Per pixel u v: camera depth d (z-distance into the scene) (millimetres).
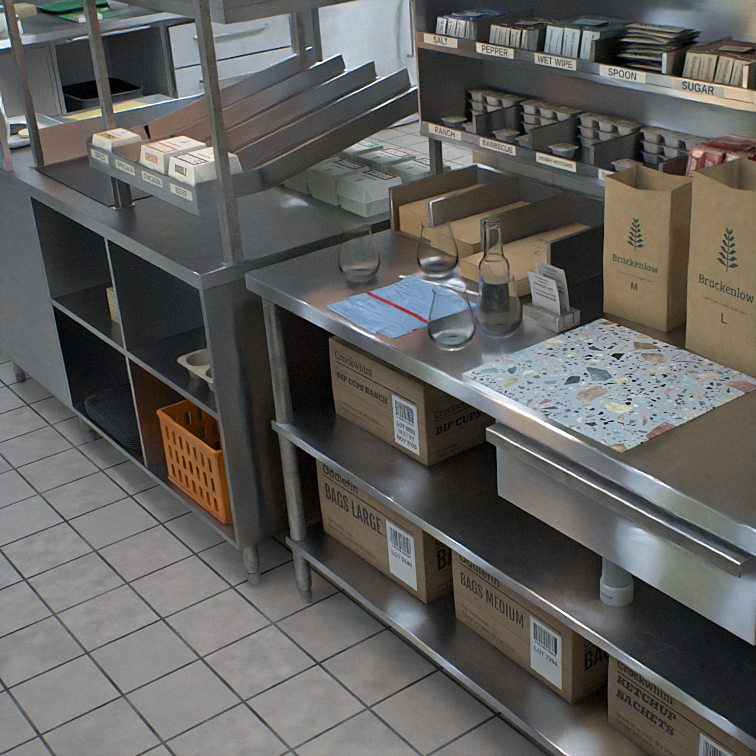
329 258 2824
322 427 2891
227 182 2747
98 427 3755
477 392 2173
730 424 2001
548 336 2358
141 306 3327
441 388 2263
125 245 3088
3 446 4043
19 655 3041
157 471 3486
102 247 3777
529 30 2546
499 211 2888
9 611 3211
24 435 4103
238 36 6518
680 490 1830
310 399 3097
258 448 3049
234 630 3076
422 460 2699
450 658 2614
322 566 2963
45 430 4126
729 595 1829
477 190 2867
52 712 2842
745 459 1899
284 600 3175
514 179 2925
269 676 2907
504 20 2733
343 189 3109
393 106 2969
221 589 3238
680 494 1827
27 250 3763
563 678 2450
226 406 2949
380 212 3091
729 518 1759
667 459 1914
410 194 2952
